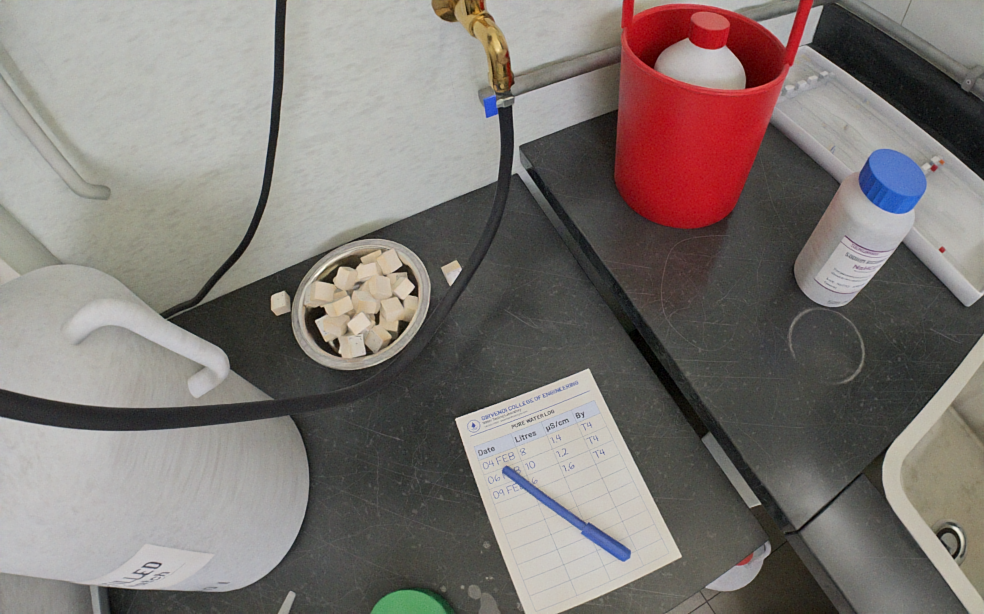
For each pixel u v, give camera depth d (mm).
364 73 465
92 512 166
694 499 393
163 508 215
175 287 502
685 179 481
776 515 350
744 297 483
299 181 509
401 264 540
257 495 311
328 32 416
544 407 458
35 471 148
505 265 578
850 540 312
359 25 428
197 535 243
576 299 545
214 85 385
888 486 339
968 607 249
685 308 478
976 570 439
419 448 433
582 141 648
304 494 382
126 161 375
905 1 637
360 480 408
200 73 370
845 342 439
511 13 504
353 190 559
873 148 626
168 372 254
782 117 640
